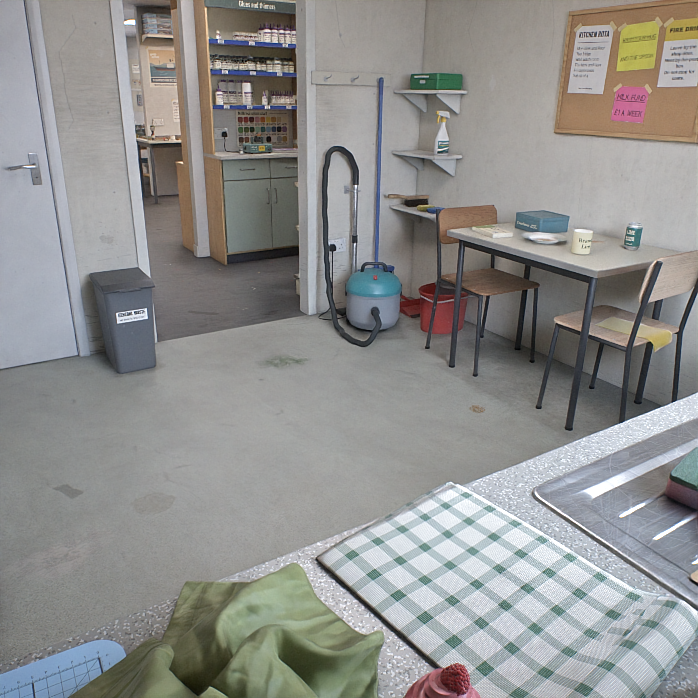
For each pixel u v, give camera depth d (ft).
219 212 16.931
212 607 1.834
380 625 1.800
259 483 7.587
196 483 7.563
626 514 2.322
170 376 10.426
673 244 9.063
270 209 17.394
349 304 12.340
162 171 28.846
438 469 7.938
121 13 9.712
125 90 10.105
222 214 16.769
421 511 2.261
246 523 6.870
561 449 2.730
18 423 8.853
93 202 10.446
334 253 13.337
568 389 10.205
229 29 16.463
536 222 9.919
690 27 8.234
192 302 14.167
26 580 5.993
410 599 1.870
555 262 8.380
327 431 8.798
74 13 9.417
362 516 7.021
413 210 13.023
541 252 8.742
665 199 9.038
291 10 16.332
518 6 10.614
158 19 25.770
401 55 12.638
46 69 9.425
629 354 8.095
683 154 8.689
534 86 10.649
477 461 8.128
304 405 9.527
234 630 1.630
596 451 2.718
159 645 1.641
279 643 1.550
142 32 26.504
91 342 11.193
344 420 9.106
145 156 42.528
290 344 11.862
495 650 1.701
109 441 8.440
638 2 8.820
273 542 6.584
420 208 12.928
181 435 8.625
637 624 1.742
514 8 10.694
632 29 8.924
